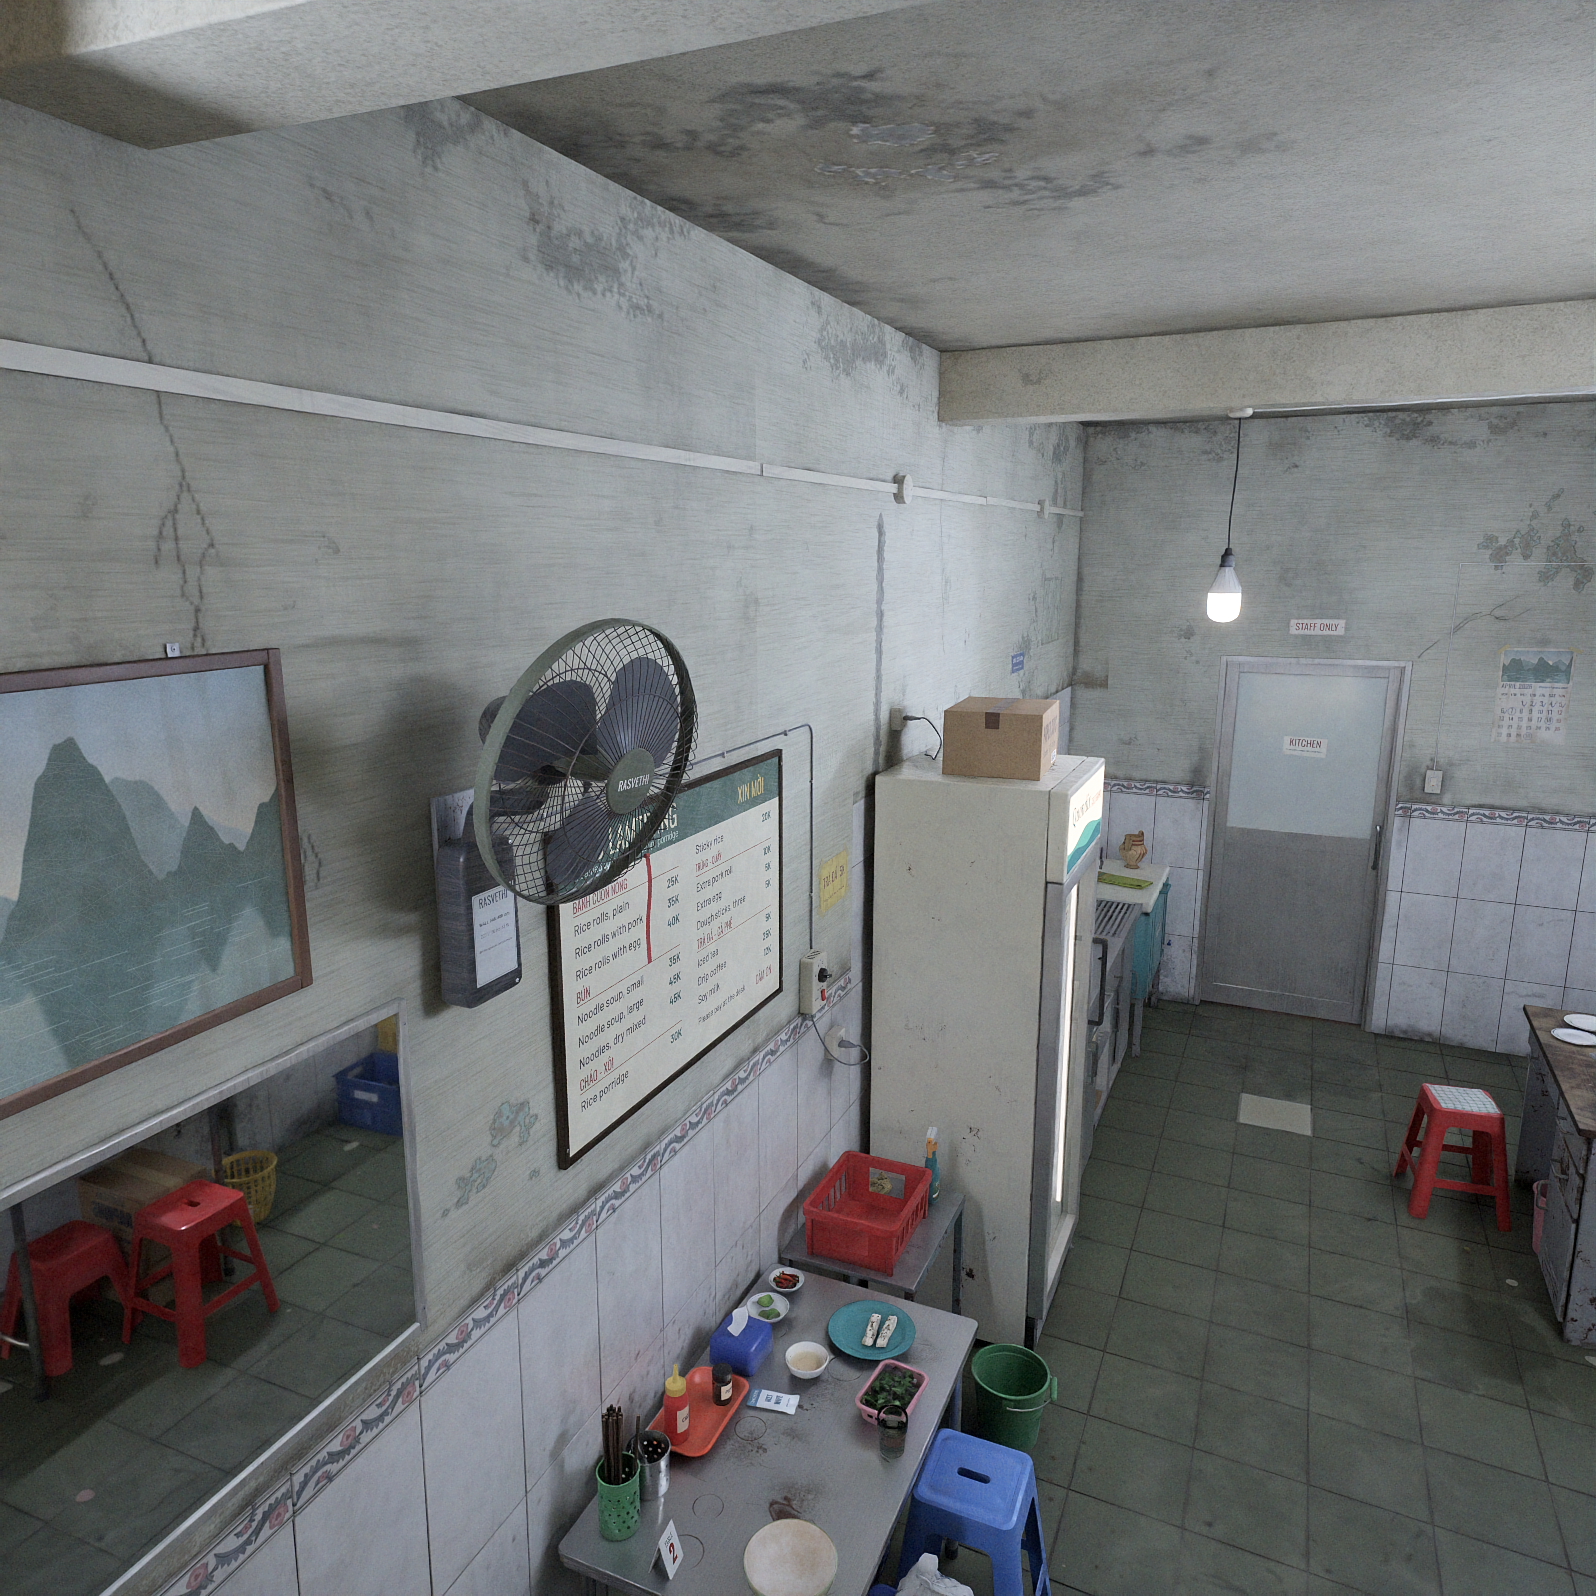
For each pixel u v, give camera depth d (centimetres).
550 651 150.3
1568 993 578.0
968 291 292.9
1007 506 475.1
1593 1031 436.1
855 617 333.3
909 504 367.8
